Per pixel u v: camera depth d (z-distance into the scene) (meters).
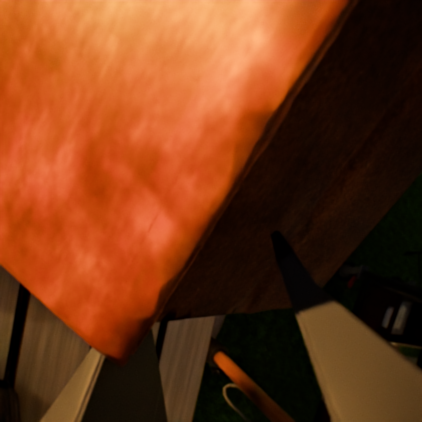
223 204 0.070
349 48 0.085
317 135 0.098
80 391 0.091
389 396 0.060
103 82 0.077
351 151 0.112
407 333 1.885
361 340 0.070
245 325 1.582
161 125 0.073
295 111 0.088
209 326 0.517
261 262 0.125
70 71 0.081
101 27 0.076
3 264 0.102
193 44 0.068
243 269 0.121
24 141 0.090
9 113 0.091
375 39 0.088
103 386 0.094
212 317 0.517
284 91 0.061
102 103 0.078
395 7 0.085
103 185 0.081
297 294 0.088
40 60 0.084
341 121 0.100
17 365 0.393
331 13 0.056
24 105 0.089
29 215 0.093
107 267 0.085
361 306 1.689
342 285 1.889
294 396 1.844
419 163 0.144
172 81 0.071
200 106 0.068
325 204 0.124
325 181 0.115
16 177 0.093
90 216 0.084
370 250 1.952
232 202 0.097
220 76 0.066
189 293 0.113
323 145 0.103
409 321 1.893
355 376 0.065
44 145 0.087
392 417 0.057
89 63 0.078
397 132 0.120
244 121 0.065
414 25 0.093
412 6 0.088
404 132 0.123
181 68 0.069
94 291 0.088
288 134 0.092
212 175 0.069
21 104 0.089
